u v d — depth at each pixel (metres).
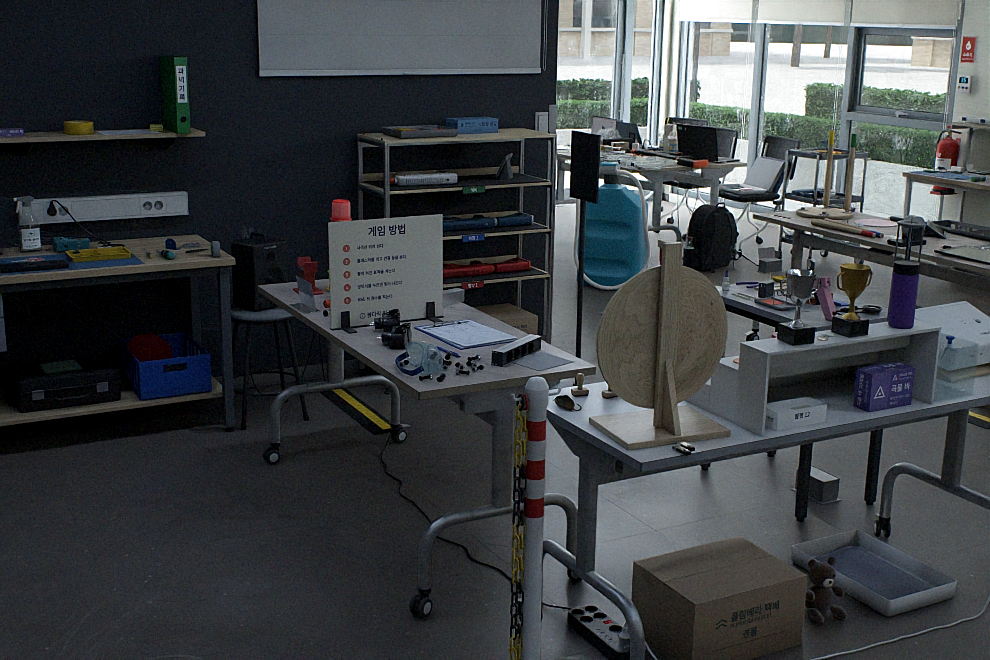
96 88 5.196
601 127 9.673
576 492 4.649
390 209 5.978
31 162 5.140
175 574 3.926
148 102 5.312
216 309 5.673
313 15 5.554
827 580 3.680
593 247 8.001
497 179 5.967
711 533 4.307
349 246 4.081
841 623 3.688
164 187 5.430
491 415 3.722
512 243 6.353
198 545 4.138
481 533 4.273
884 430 5.403
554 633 3.599
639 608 3.571
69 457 4.911
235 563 4.011
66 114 5.163
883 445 5.215
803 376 3.619
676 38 11.356
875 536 4.306
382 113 5.842
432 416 5.479
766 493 4.673
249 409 5.529
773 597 3.460
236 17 5.409
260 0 5.424
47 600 3.741
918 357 3.463
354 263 4.103
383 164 5.905
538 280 6.482
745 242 9.734
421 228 4.200
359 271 4.119
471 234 5.820
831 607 3.728
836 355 3.356
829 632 3.634
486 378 3.608
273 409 4.830
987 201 8.471
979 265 5.367
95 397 5.062
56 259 4.943
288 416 5.445
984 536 4.323
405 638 3.555
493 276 5.975
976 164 8.520
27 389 4.921
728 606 3.383
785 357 3.266
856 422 3.284
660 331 3.093
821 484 4.580
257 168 5.612
